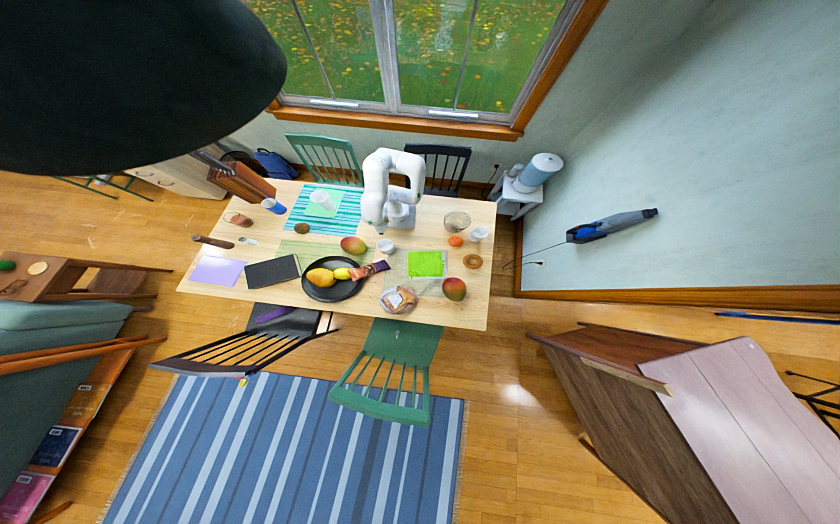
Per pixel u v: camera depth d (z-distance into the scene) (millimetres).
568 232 1003
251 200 1082
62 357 1091
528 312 1637
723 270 553
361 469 1297
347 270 922
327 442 1343
